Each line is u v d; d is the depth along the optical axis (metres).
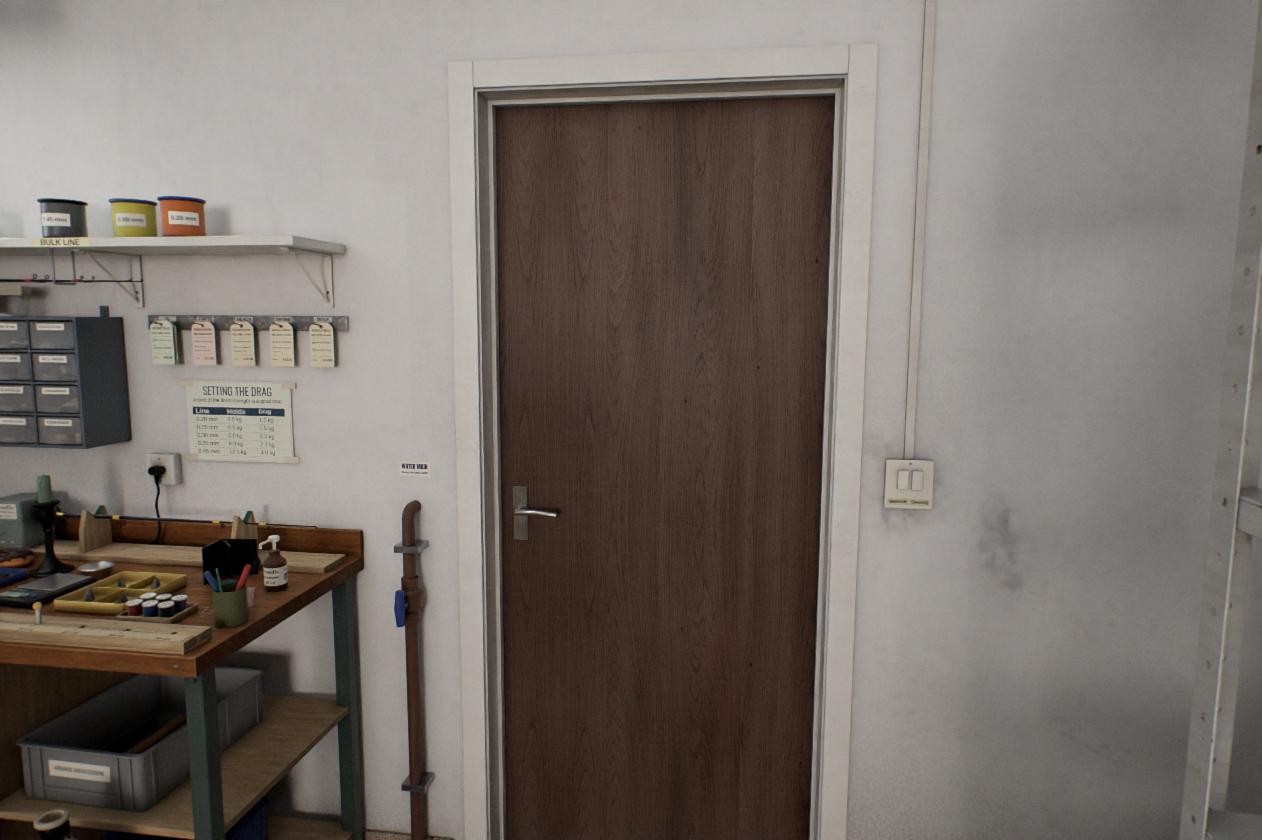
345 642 2.082
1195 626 1.835
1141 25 1.704
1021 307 1.807
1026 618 1.888
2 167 2.139
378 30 1.946
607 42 1.870
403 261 2.007
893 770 1.980
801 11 1.800
